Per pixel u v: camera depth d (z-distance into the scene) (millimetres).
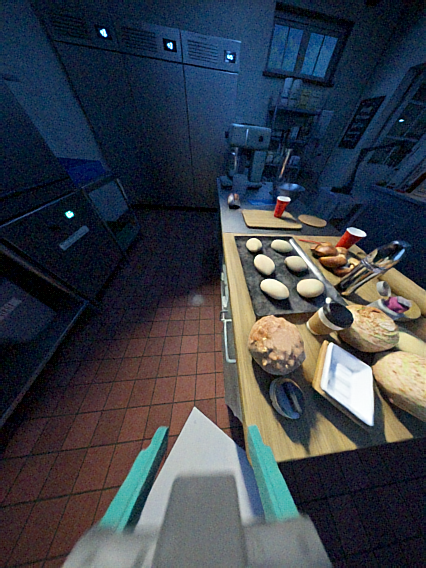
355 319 319
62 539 573
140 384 932
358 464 776
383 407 278
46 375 923
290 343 251
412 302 444
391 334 288
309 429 248
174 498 54
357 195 1758
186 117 1869
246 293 448
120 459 720
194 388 942
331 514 664
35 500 625
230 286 462
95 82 1608
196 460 731
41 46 1355
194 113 1847
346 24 1860
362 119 2239
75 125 1692
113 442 756
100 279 1269
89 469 692
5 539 564
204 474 63
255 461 108
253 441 119
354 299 470
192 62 1559
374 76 2088
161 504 638
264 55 1933
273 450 227
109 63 1523
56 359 987
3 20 1107
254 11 1698
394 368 265
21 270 848
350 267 532
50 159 874
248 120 2400
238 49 1519
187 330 1207
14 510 606
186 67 1578
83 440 752
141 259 1779
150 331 1175
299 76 2183
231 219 821
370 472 761
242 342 341
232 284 469
